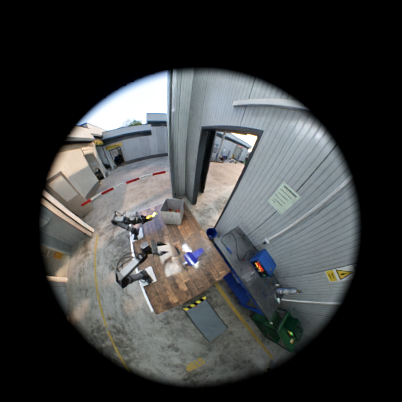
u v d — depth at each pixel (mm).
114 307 741
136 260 469
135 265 442
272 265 796
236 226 1398
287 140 257
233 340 725
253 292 746
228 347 623
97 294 718
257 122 331
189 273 818
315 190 264
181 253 933
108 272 1108
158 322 858
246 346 588
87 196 1922
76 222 853
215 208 2799
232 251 1053
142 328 690
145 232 997
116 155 5427
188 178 2183
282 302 750
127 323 649
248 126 423
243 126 459
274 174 542
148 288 639
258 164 629
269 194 694
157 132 4853
